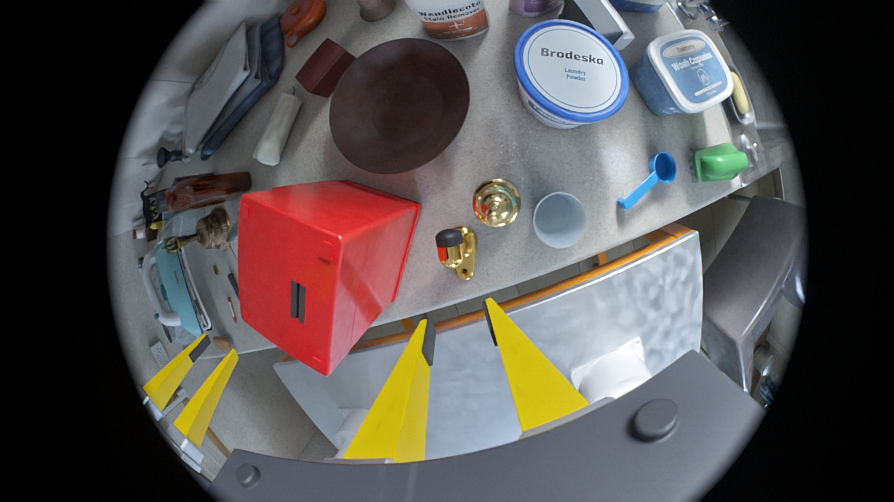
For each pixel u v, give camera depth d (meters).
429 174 0.364
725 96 0.179
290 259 0.197
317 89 0.317
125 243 0.456
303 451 1.033
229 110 0.323
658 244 0.364
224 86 0.288
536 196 0.351
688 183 0.304
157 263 0.348
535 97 0.227
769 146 0.252
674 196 0.314
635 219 0.334
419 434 0.075
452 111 0.324
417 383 0.095
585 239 0.353
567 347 0.393
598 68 0.209
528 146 0.337
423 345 0.120
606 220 0.342
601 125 0.313
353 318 0.252
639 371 0.318
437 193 0.369
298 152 0.385
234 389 0.863
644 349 0.375
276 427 0.983
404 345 0.433
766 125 0.342
